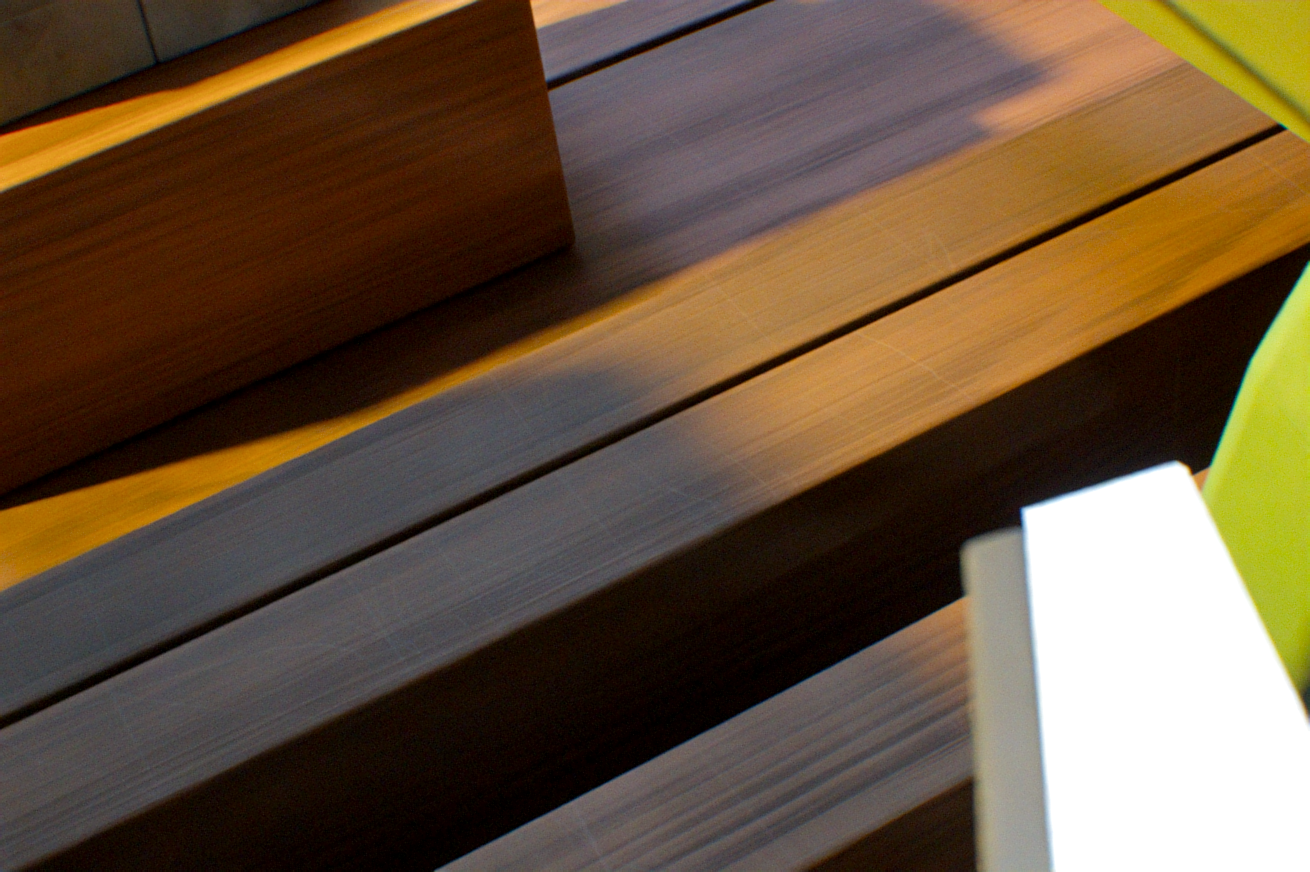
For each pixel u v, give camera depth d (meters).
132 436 0.619
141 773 0.391
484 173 0.633
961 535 0.456
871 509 0.438
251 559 0.431
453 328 0.642
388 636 0.410
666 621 0.425
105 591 0.430
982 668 0.056
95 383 0.604
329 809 0.406
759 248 0.652
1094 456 0.465
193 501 0.597
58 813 0.386
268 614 0.419
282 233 0.609
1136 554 0.056
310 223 0.612
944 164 0.673
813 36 0.745
